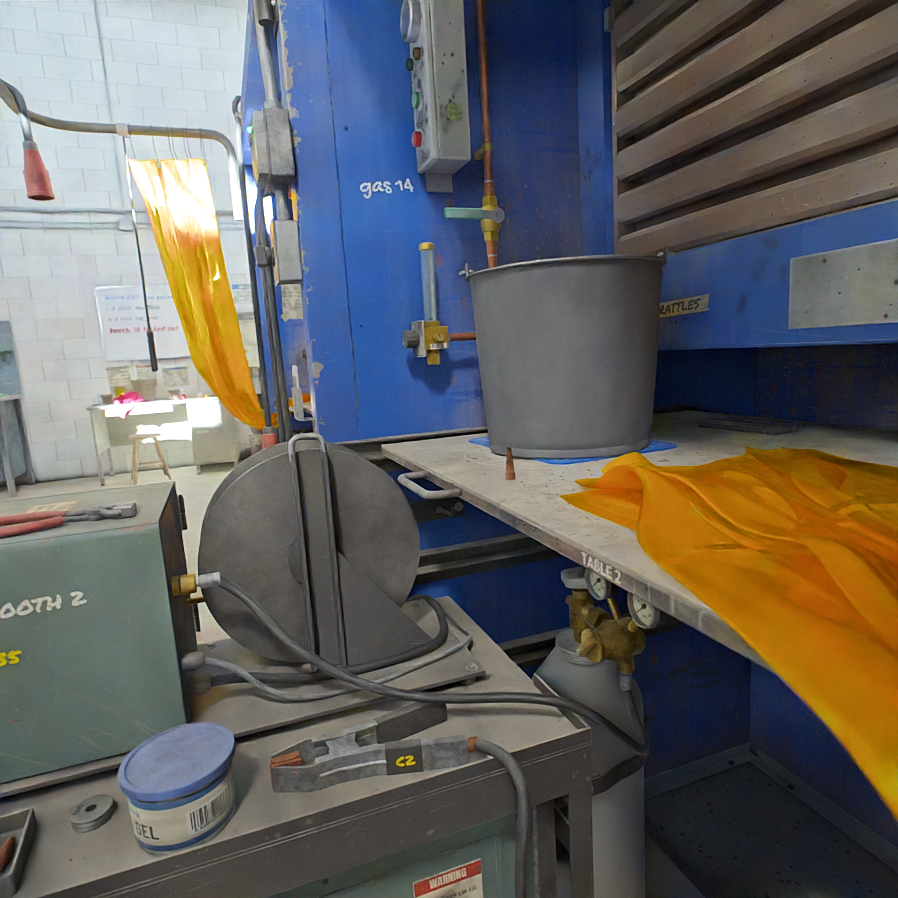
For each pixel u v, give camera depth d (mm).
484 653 889
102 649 647
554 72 1147
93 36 5846
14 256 5856
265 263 1028
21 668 623
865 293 688
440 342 1063
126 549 643
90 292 6110
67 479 6254
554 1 1130
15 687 624
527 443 859
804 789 1411
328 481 777
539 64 1135
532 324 812
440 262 1119
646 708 1428
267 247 1144
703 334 928
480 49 1040
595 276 783
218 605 790
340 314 1065
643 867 953
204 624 2545
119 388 5770
